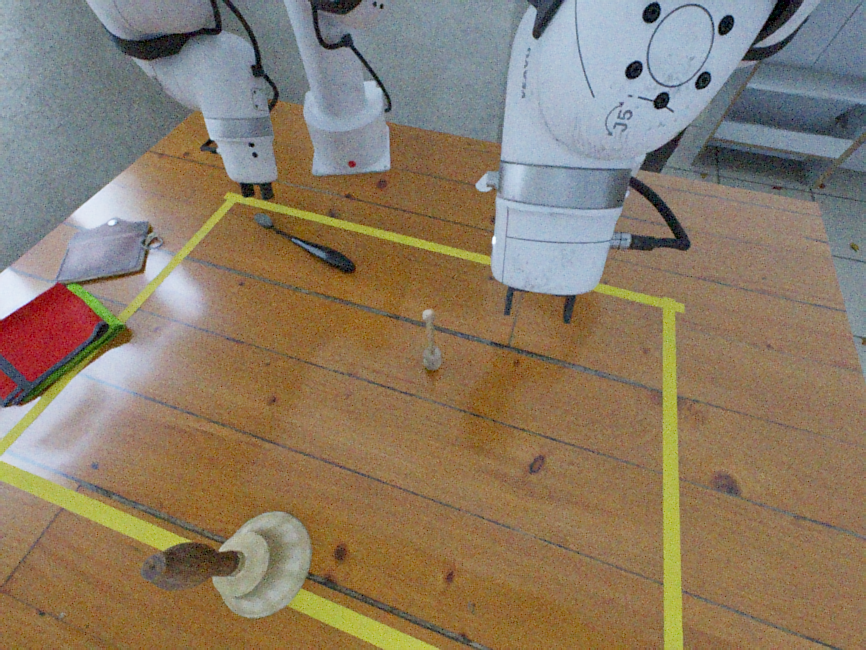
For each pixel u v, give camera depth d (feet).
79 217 1.879
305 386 1.415
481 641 1.032
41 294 1.554
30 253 1.757
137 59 1.376
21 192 3.310
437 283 1.664
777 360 1.466
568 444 1.302
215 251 1.763
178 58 1.407
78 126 3.574
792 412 1.360
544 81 0.532
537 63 0.551
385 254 1.752
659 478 1.245
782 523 1.178
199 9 1.228
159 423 1.344
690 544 1.149
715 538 1.157
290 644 1.030
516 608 1.068
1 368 1.419
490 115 4.459
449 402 1.381
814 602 1.077
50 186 3.490
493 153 2.140
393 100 4.676
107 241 1.756
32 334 1.486
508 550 1.141
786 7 0.460
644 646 1.026
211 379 1.430
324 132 1.855
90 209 1.908
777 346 1.498
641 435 1.318
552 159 0.637
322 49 1.600
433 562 1.125
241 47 1.418
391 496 1.218
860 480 1.243
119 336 1.528
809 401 1.381
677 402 1.379
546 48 0.518
